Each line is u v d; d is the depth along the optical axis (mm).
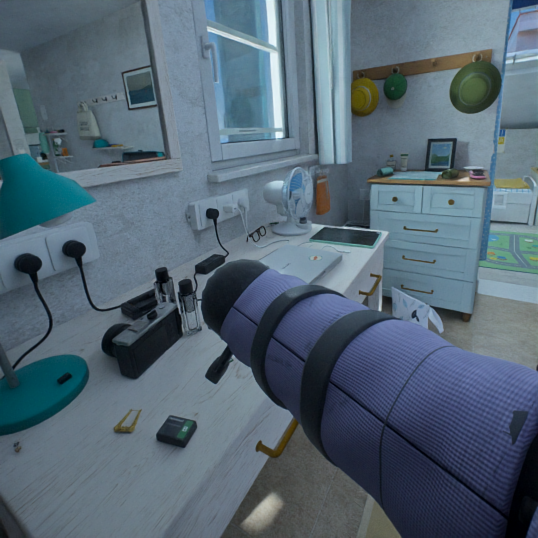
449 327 1767
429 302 1850
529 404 90
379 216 1866
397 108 2073
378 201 1852
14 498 363
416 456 97
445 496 86
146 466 390
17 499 362
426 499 91
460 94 1765
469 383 102
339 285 815
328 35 1627
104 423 454
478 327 1752
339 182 2235
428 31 1874
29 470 394
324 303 172
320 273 841
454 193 1629
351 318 151
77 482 376
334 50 1624
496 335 1677
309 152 1772
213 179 1075
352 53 2125
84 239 716
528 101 3488
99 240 781
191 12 969
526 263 2479
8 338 637
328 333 146
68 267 695
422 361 116
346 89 1672
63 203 407
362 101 2052
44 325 692
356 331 141
